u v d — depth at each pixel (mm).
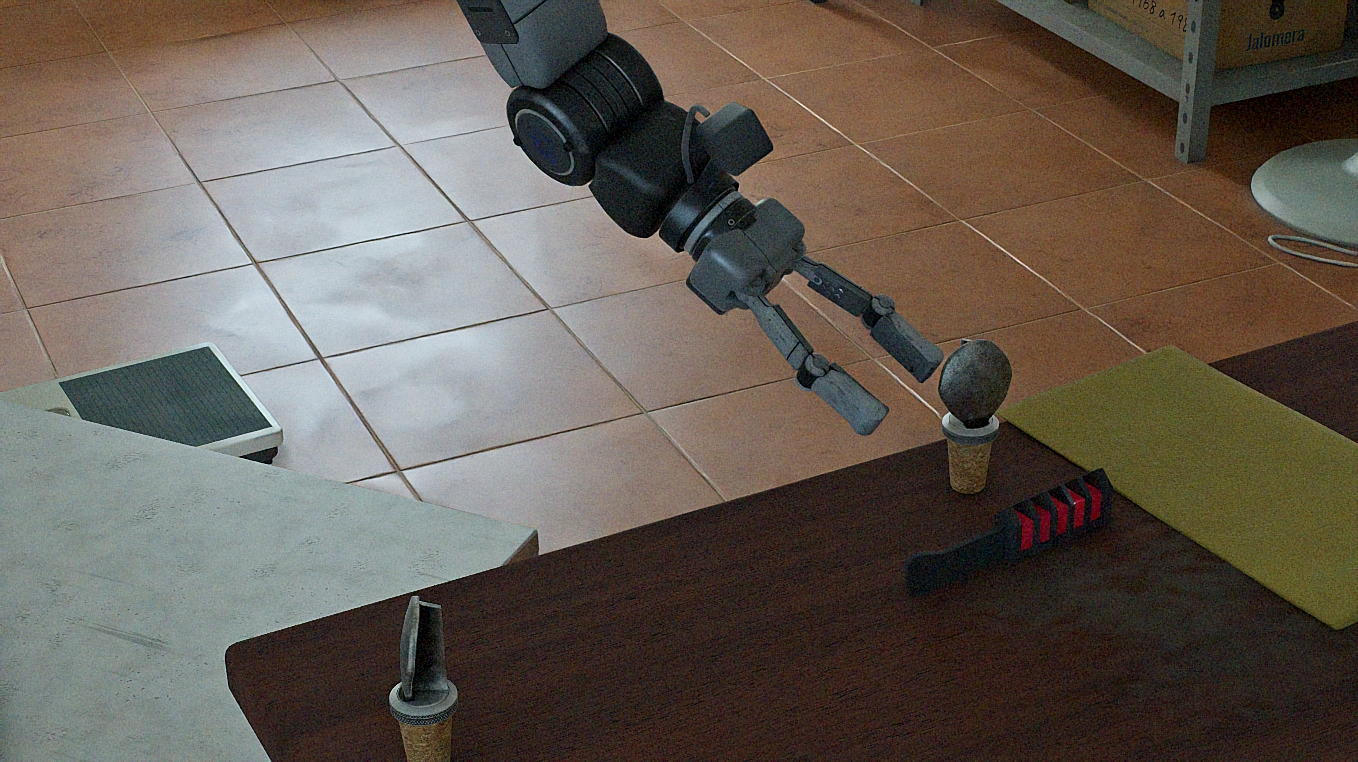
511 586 1076
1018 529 1076
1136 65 3719
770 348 3115
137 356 3128
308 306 3254
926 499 1138
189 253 3416
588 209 3531
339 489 1417
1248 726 972
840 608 1055
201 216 3534
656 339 3144
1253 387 1233
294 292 3295
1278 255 3341
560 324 3189
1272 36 3677
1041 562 1086
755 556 1095
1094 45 3818
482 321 3202
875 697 995
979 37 4168
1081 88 3938
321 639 1041
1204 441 1178
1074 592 1062
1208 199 3520
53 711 1221
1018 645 1027
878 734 972
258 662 1026
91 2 4429
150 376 2965
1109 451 1171
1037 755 957
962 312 3199
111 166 3714
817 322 3181
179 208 3562
